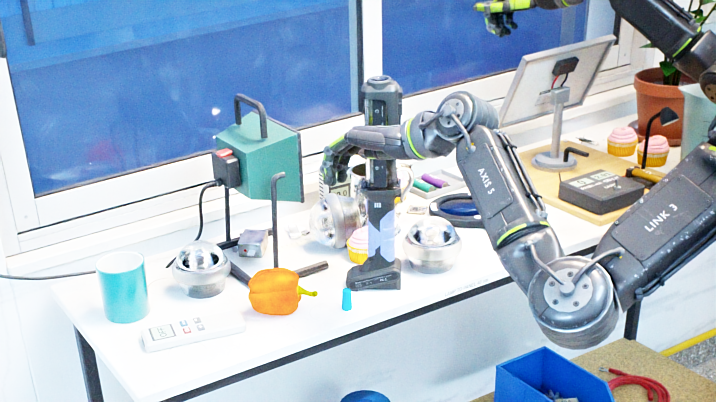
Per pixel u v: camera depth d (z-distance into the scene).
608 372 2.338
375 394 1.991
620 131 1.957
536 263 1.071
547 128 2.116
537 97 1.872
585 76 1.898
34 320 1.699
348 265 1.638
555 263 1.064
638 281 1.035
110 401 1.850
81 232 1.707
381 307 1.500
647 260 1.031
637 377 2.284
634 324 2.436
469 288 1.563
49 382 1.766
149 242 1.747
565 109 1.945
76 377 1.790
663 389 2.235
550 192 1.808
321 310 1.507
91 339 1.488
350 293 1.488
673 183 1.045
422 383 2.260
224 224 1.810
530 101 1.871
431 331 2.202
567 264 1.056
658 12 1.645
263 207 1.837
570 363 2.167
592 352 2.423
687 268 2.584
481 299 2.240
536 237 1.095
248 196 1.547
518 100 1.848
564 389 2.218
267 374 2.015
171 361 1.408
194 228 1.781
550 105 1.918
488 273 1.572
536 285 1.064
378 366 2.166
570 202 1.751
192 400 1.946
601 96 2.169
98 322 1.531
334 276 1.606
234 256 1.705
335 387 2.127
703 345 2.750
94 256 1.705
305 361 2.052
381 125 1.415
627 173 1.826
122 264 1.546
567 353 2.482
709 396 2.220
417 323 2.170
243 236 1.701
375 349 2.139
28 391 1.753
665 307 2.609
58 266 1.679
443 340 2.234
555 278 1.041
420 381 2.254
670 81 1.981
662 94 1.947
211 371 1.376
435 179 1.894
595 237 1.664
